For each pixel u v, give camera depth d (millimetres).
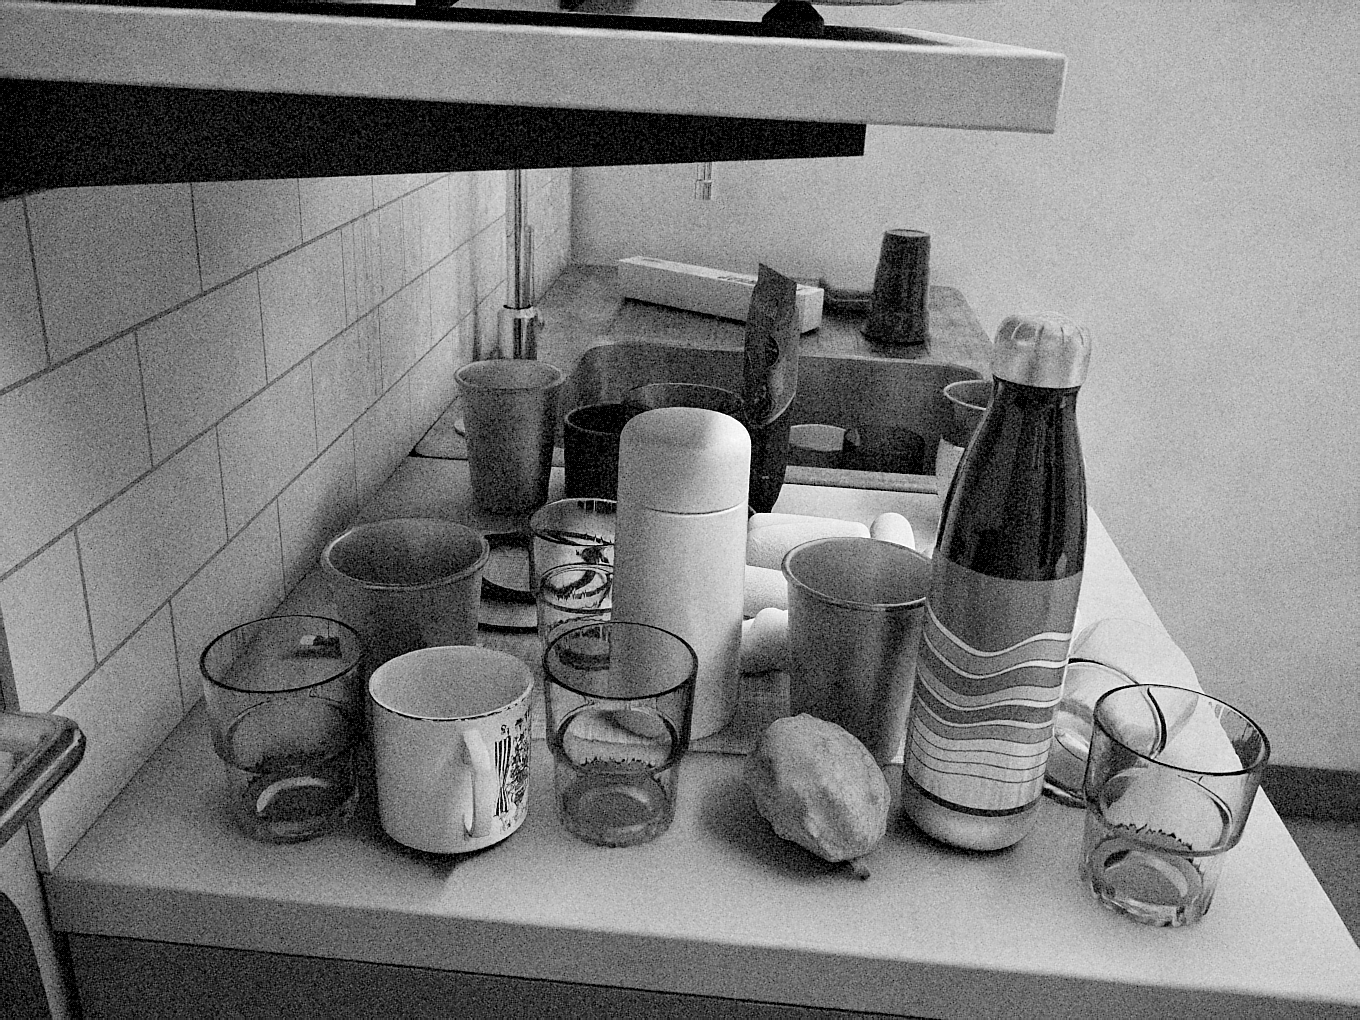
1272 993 530
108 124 476
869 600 694
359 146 471
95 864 572
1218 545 1992
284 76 420
